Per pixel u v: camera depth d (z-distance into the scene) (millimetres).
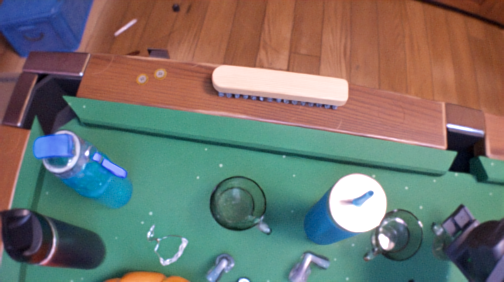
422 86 1612
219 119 645
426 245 612
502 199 641
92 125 668
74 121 683
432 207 636
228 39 1671
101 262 580
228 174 653
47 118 734
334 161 655
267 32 1688
